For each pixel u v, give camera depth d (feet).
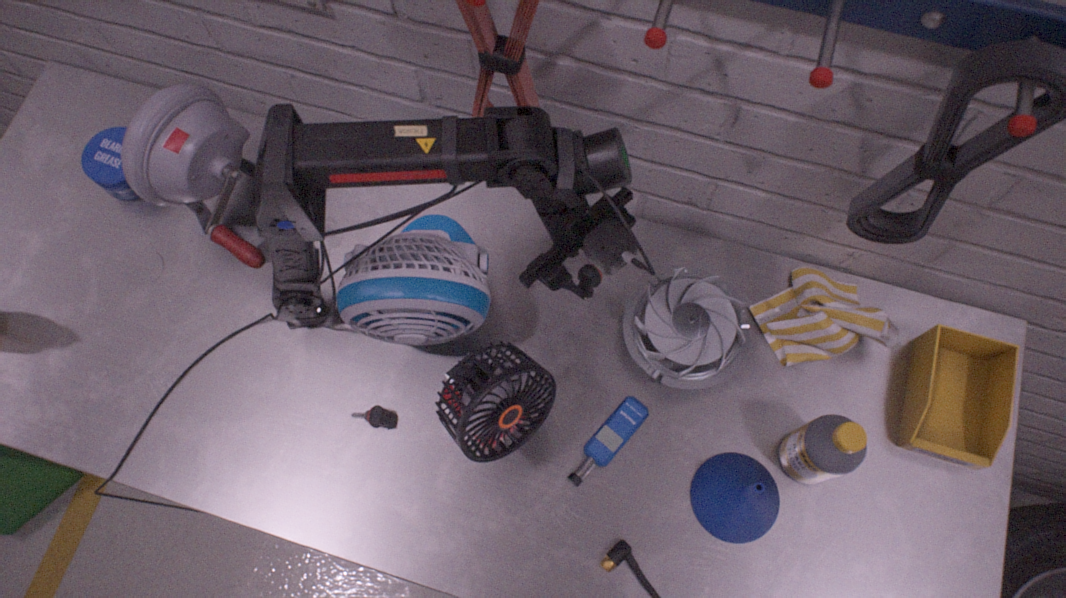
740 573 3.290
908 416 3.429
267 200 2.417
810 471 3.161
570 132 2.621
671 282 3.450
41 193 3.985
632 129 3.190
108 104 4.159
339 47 3.289
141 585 6.118
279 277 3.138
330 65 3.447
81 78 4.220
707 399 3.546
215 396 3.602
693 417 3.520
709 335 3.394
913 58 2.369
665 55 2.703
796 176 3.145
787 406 3.527
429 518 3.395
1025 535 5.514
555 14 2.679
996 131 2.307
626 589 3.279
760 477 3.306
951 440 3.446
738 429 3.497
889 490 3.392
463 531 3.373
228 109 4.132
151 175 3.296
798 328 3.447
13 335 3.725
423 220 3.863
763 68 2.613
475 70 3.140
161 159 3.255
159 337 3.706
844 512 3.365
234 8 3.257
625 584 3.285
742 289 3.723
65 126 4.118
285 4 3.117
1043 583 5.560
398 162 2.411
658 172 3.443
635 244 2.551
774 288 3.721
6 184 4.007
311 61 3.465
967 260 3.340
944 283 3.584
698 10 2.456
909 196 3.036
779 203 3.375
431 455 3.487
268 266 3.818
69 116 4.139
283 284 3.193
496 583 3.298
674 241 3.816
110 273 3.824
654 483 3.424
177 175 3.296
